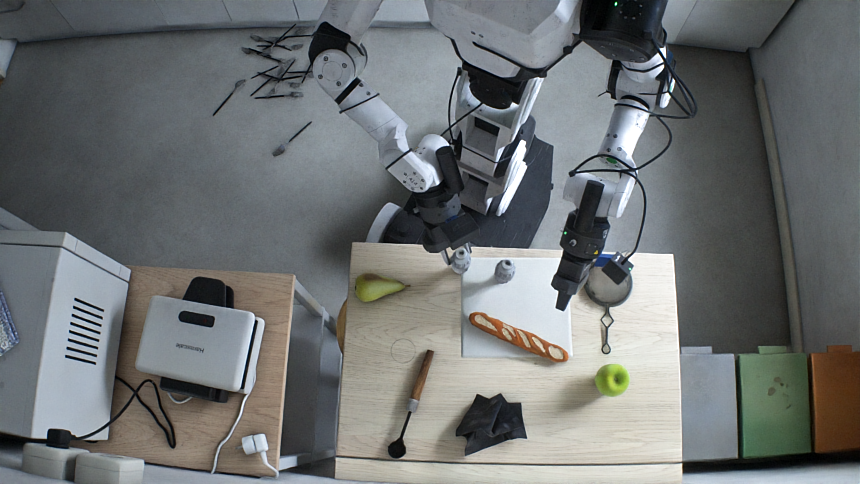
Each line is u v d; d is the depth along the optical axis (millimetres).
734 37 2323
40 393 930
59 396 990
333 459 1844
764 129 2363
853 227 1758
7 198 2300
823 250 1937
